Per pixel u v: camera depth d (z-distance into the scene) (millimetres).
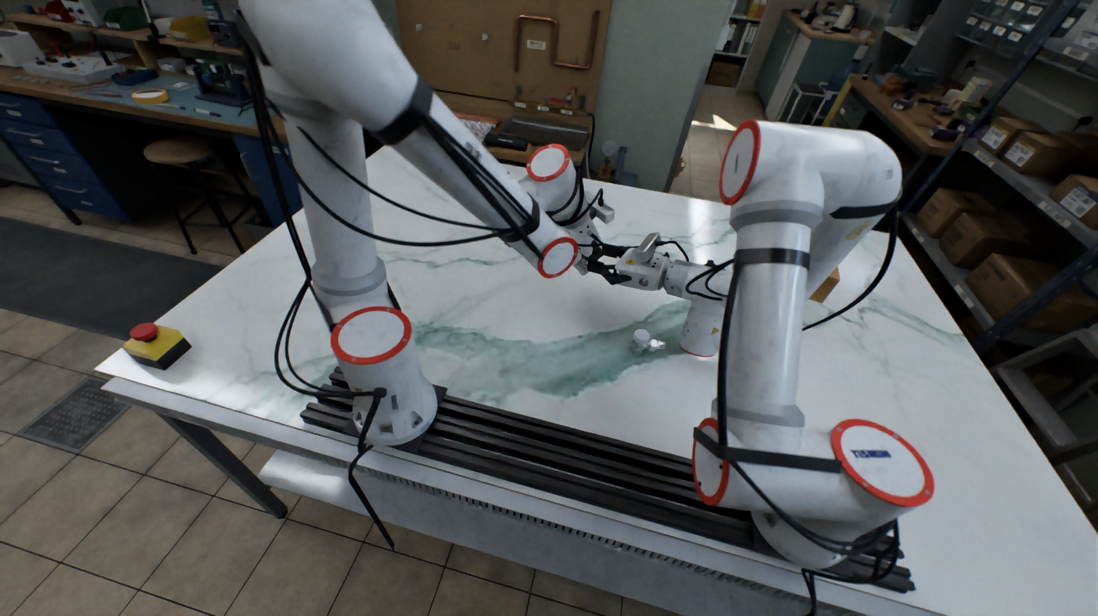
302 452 766
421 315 987
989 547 692
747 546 658
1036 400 1463
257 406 789
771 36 5047
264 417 774
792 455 508
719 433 518
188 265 2351
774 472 510
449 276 1094
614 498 679
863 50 3671
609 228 1308
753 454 507
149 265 2330
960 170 2564
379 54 372
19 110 1998
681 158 3411
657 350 956
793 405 536
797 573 650
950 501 744
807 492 508
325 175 530
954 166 2617
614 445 751
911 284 1202
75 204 2406
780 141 531
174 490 1497
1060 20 1587
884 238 1373
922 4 3032
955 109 2476
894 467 514
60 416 1668
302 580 1329
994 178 2320
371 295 675
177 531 1405
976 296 1716
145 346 805
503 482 717
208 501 1479
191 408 780
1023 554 688
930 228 2045
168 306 2119
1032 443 843
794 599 649
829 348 997
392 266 1108
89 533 1384
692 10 1646
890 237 665
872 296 1150
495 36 1846
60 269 2259
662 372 911
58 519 1407
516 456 743
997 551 688
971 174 2478
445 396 796
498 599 1327
